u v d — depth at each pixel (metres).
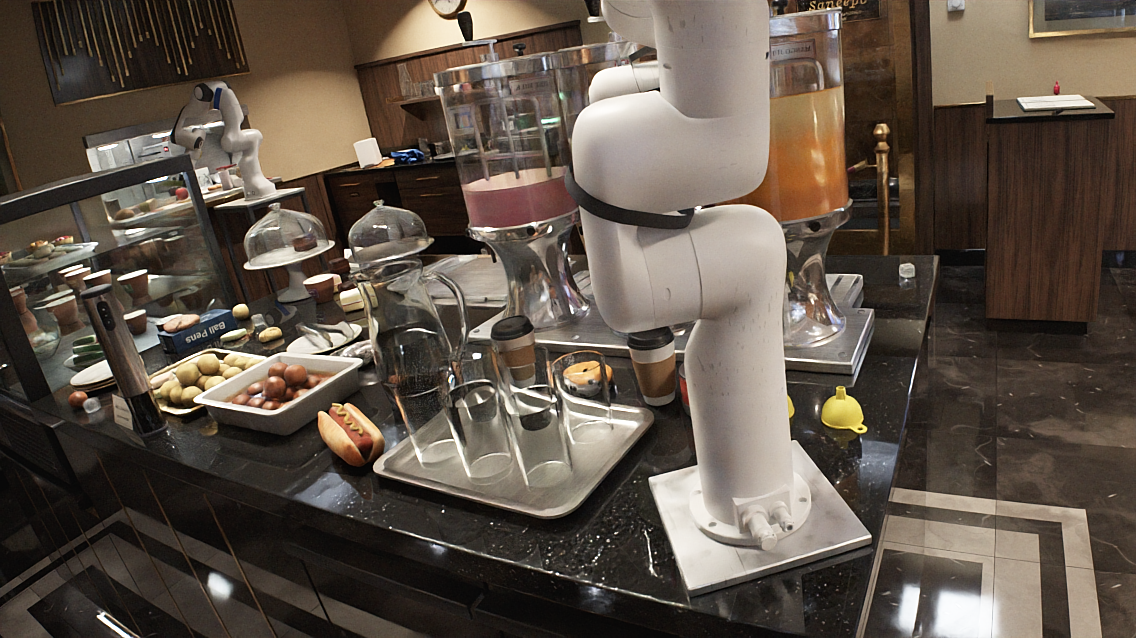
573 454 0.831
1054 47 3.210
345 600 0.917
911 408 0.875
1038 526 1.798
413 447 0.888
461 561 0.699
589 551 0.665
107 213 3.765
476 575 0.697
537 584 0.657
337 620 0.958
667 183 0.490
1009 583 1.628
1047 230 2.703
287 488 0.842
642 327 0.560
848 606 0.555
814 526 0.639
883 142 2.739
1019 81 3.338
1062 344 2.757
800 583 0.588
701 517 0.659
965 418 2.357
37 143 3.165
